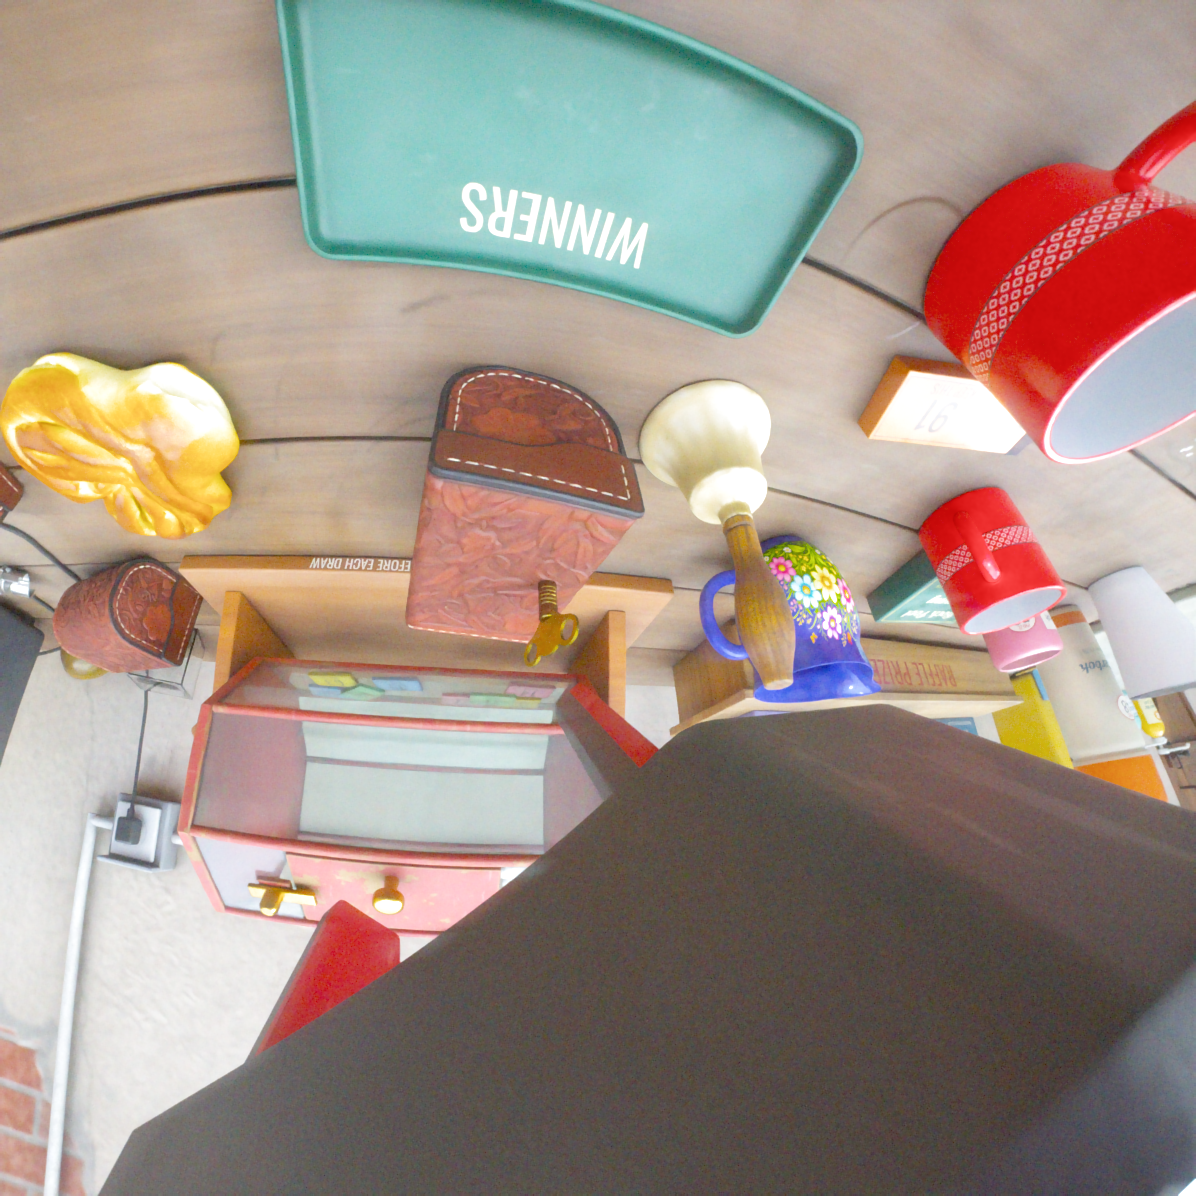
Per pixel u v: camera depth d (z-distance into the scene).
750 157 0.090
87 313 0.134
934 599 0.305
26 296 0.118
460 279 0.148
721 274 0.133
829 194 0.091
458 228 0.125
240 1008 0.457
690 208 0.111
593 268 0.138
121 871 0.507
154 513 0.222
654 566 0.352
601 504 0.157
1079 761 0.302
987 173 0.073
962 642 0.456
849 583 0.349
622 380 0.194
